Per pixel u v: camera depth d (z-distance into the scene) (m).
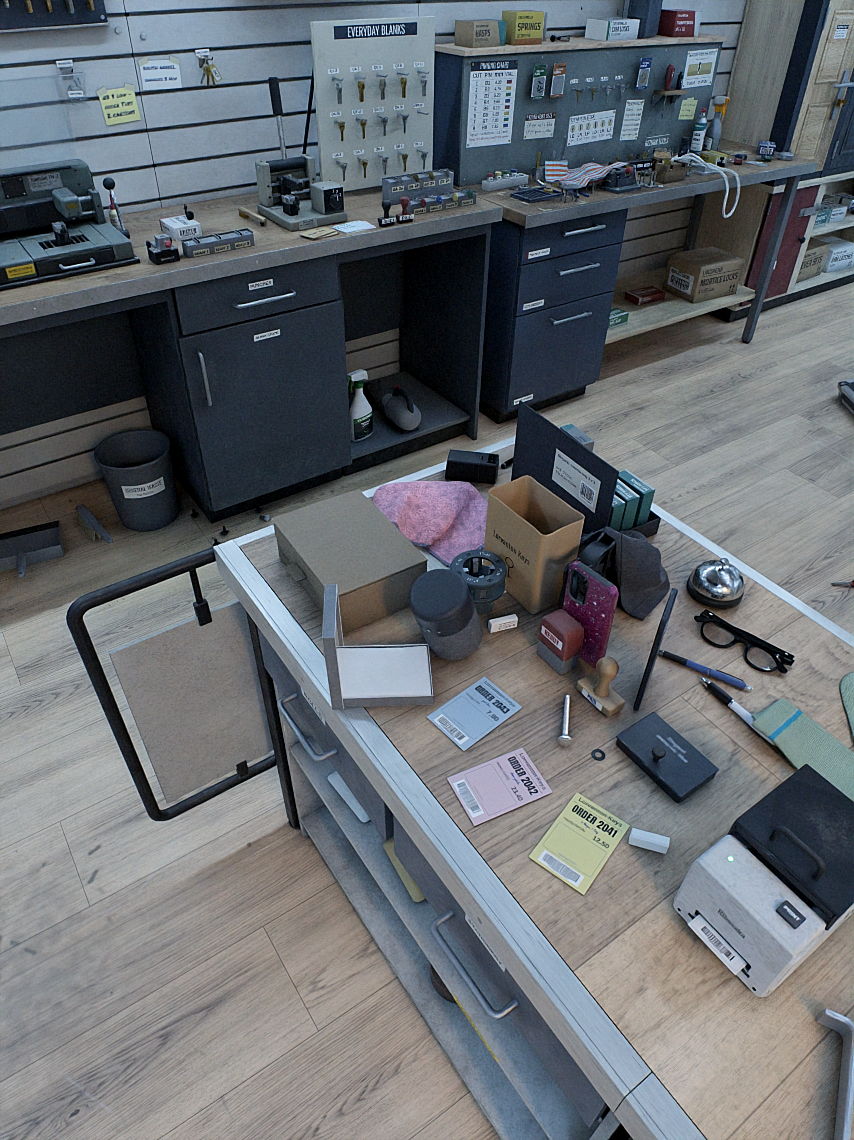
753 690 1.012
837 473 2.913
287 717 1.156
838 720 0.974
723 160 3.126
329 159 2.405
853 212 4.272
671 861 0.825
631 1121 0.661
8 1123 1.292
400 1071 1.371
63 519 2.627
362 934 1.562
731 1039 0.689
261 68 2.351
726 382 3.482
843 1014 0.705
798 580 2.429
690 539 1.259
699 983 0.727
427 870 0.956
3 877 1.640
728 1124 0.637
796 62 3.212
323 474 2.782
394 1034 1.419
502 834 0.848
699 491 2.804
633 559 1.079
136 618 2.261
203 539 2.551
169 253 2.003
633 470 2.905
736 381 3.492
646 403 3.314
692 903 0.746
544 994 0.725
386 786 0.907
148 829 1.736
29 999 1.451
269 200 2.301
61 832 1.726
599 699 0.972
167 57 2.189
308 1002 1.460
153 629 2.227
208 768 1.576
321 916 1.590
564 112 2.858
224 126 2.387
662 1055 0.679
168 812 1.580
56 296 1.840
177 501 2.627
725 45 3.363
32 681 2.068
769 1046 0.684
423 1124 1.308
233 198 2.498
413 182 2.444
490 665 1.041
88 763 1.870
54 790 1.809
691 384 3.460
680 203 3.774
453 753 0.930
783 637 1.088
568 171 2.954
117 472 2.399
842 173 3.766
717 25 3.274
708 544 1.250
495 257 2.764
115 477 2.416
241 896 1.620
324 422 2.550
